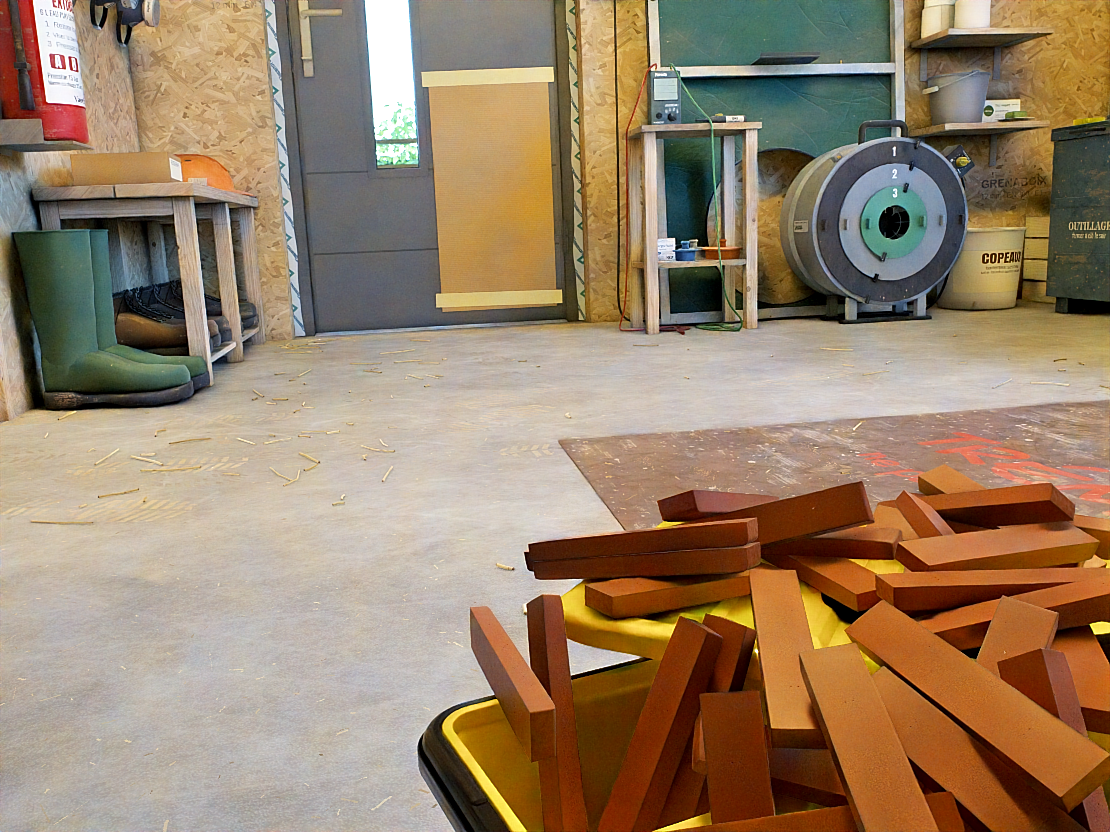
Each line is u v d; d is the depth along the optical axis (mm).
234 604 901
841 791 312
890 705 312
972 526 476
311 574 972
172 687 737
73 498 1308
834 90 3246
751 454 1383
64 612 899
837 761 284
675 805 344
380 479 1340
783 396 1835
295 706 699
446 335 3186
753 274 2971
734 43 3182
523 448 1492
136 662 784
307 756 631
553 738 336
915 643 334
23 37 1888
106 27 2793
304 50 3171
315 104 3215
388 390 2106
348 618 856
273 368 2549
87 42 2608
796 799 319
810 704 313
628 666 405
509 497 1222
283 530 1124
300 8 3146
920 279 3005
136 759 636
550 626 378
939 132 3294
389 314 3377
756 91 3209
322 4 3162
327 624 845
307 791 591
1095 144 2857
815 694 300
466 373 2310
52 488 1368
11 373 1963
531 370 2313
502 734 378
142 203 2173
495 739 376
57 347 1994
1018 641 328
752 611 383
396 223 3324
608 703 396
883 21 3248
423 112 3267
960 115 3238
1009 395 1749
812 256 3020
